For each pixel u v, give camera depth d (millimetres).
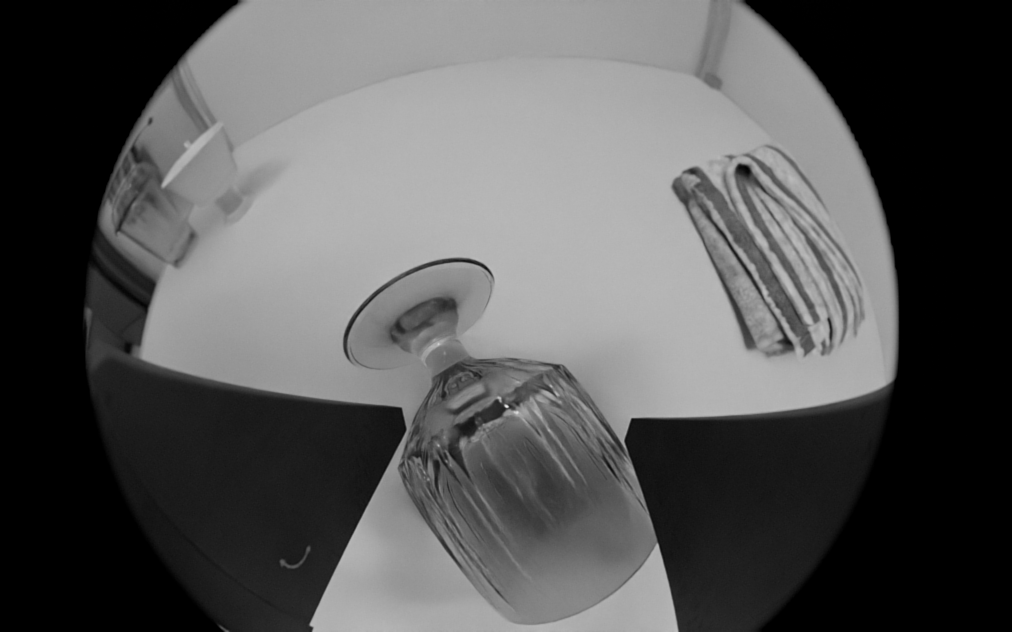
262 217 237
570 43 334
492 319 172
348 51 289
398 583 114
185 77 134
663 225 193
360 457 65
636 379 151
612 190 210
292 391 161
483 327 170
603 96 285
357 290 187
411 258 194
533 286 179
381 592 111
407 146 253
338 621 98
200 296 206
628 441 85
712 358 151
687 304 166
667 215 197
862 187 101
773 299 130
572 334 165
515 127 254
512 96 287
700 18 220
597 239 190
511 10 274
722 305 164
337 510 52
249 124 330
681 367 151
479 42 326
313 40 245
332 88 341
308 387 162
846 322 99
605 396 149
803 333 111
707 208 174
